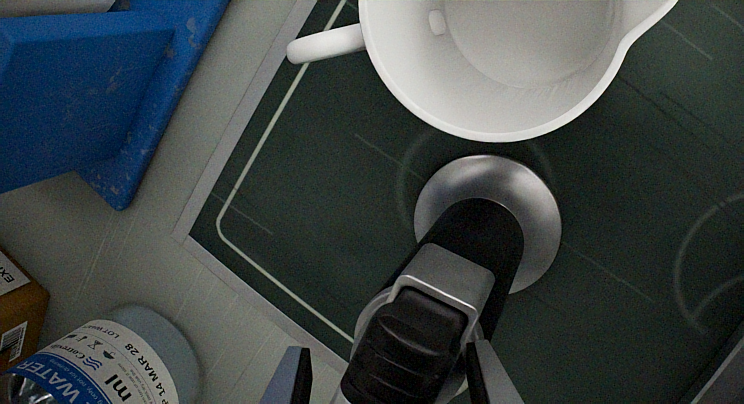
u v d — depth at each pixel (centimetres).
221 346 31.1
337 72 27.6
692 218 24.0
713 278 24.0
